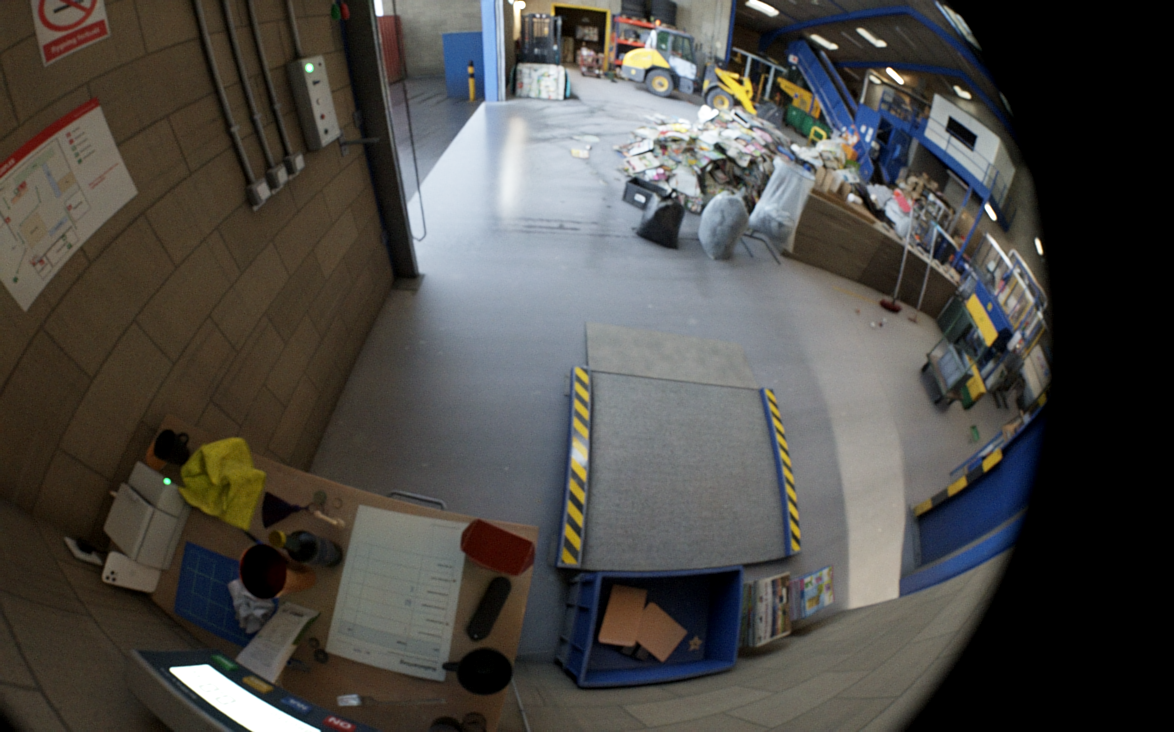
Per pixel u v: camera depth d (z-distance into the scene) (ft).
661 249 8.416
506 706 1.635
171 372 2.536
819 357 5.574
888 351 5.156
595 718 1.330
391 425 5.664
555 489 4.762
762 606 2.158
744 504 3.911
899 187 15.653
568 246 8.586
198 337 2.861
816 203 6.338
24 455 0.933
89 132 1.196
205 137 2.395
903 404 3.942
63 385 1.375
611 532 4.104
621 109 20.046
